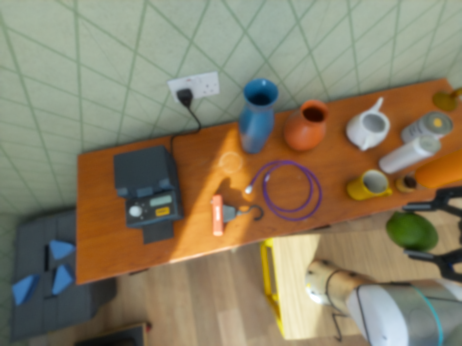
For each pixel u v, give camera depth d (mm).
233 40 494
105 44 436
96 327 1283
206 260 1390
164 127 756
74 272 1076
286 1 437
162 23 423
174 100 638
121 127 702
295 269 790
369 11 503
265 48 535
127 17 399
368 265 790
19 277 1074
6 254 1158
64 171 891
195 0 398
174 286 1345
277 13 457
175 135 761
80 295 1043
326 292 624
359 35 564
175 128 778
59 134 665
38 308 1028
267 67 597
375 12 509
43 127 621
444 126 650
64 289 1046
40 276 1073
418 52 683
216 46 498
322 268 728
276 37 512
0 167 760
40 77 472
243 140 653
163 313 1299
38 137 656
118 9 383
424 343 370
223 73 581
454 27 615
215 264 1381
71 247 1074
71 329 1282
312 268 772
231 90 653
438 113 665
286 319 741
